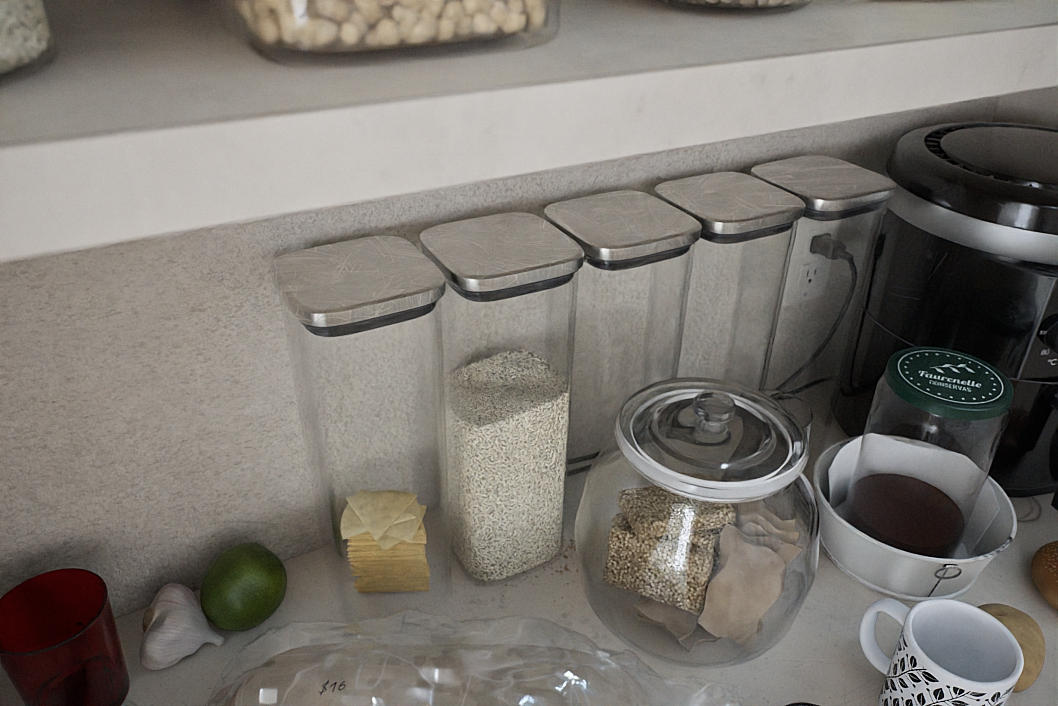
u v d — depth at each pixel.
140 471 0.692
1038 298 0.750
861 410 0.943
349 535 0.719
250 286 0.664
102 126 0.240
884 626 0.750
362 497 0.757
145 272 0.619
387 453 0.811
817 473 0.830
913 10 0.446
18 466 0.640
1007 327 0.777
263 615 0.712
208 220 0.261
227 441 0.719
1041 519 0.875
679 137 0.336
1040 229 0.738
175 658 0.683
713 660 0.715
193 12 0.405
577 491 0.901
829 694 0.688
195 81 0.288
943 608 0.657
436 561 0.810
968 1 0.477
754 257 0.936
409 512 0.748
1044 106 0.970
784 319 1.014
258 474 0.750
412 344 0.765
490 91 0.287
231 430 0.716
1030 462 0.856
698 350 0.964
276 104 0.264
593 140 0.317
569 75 0.304
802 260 0.970
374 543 0.733
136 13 0.400
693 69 0.324
